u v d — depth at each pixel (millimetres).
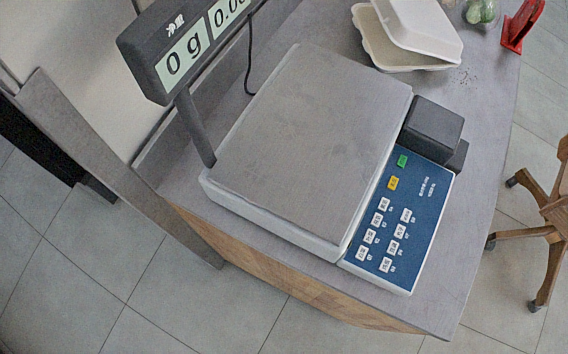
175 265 1386
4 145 1581
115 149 477
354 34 763
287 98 547
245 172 497
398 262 515
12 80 265
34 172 1523
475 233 592
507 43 783
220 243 854
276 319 1321
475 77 733
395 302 545
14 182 1498
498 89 724
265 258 665
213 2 295
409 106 574
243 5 345
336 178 497
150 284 1351
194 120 394
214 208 597
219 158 505
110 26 351
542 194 1356
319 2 805
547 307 1337
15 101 275
